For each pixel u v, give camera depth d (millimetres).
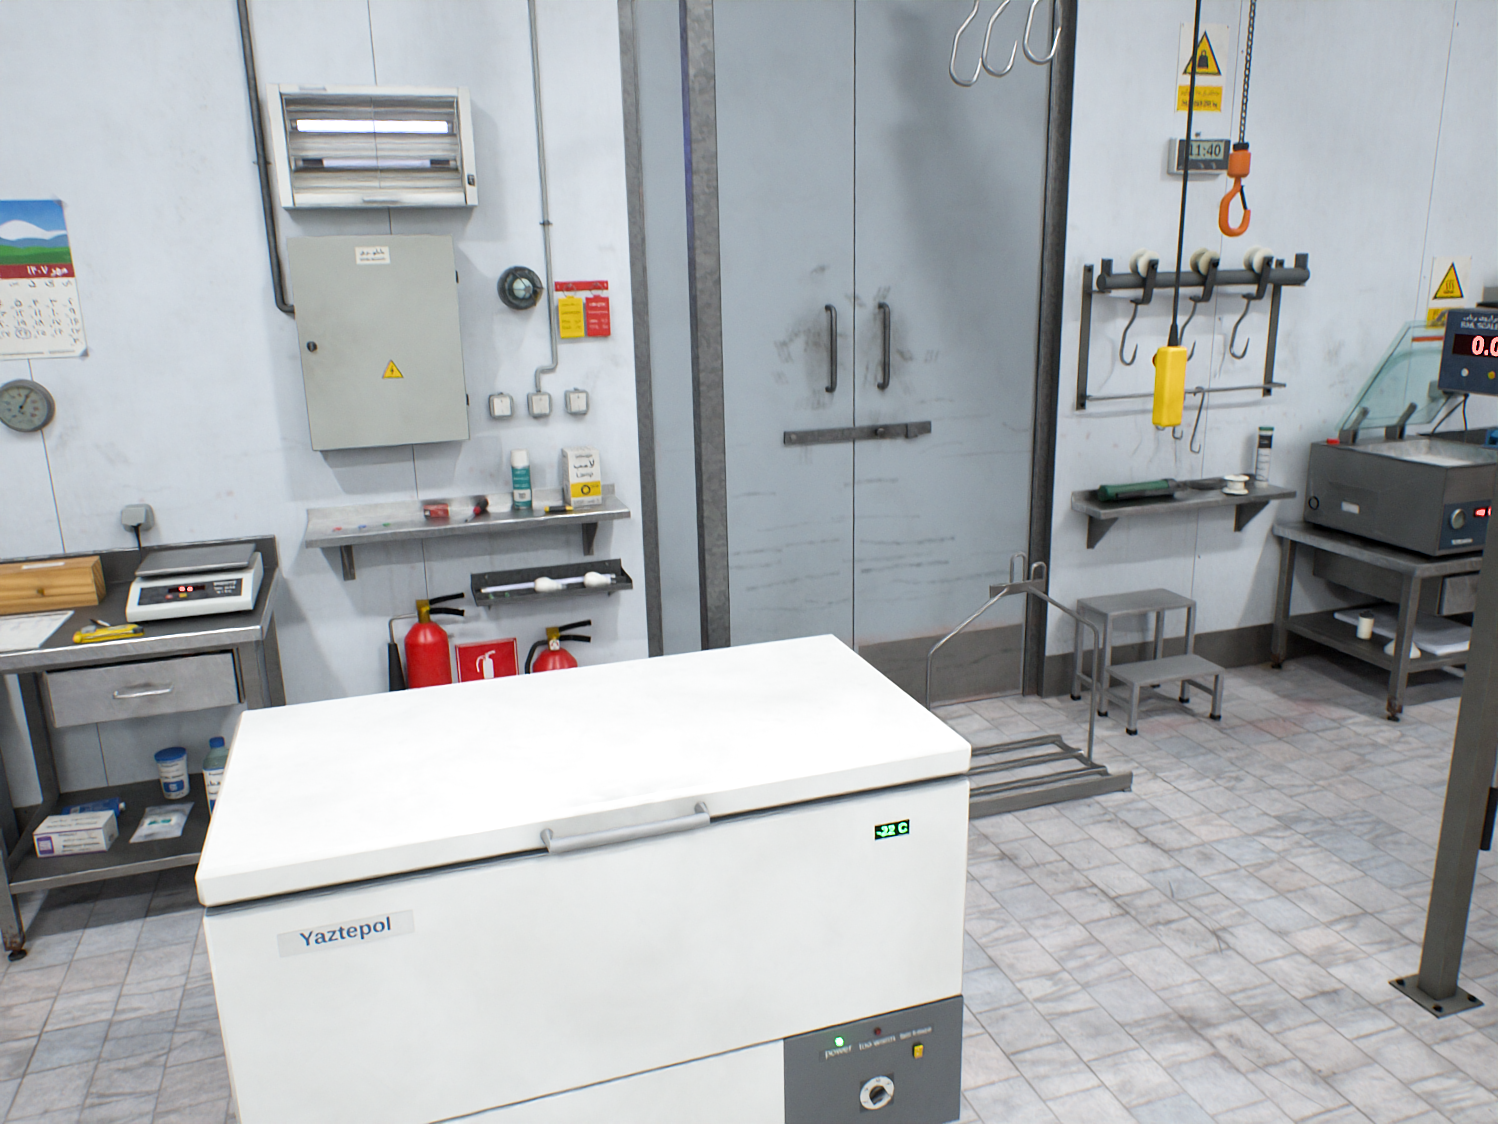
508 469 3631
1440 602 4154
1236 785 3759
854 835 2030
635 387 3697
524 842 1827
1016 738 4156
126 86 3058
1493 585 2416
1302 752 3989
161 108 3096
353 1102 1848
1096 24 3893
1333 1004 2674
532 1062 1935
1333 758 3938
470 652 3735
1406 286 4590
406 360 3301
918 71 3795
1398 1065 2472
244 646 2947
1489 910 3031
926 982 2164
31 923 3126
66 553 3277
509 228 3455
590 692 2335
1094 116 3974
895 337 4003
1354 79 4273
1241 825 3501
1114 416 4302
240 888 1700
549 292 3520
